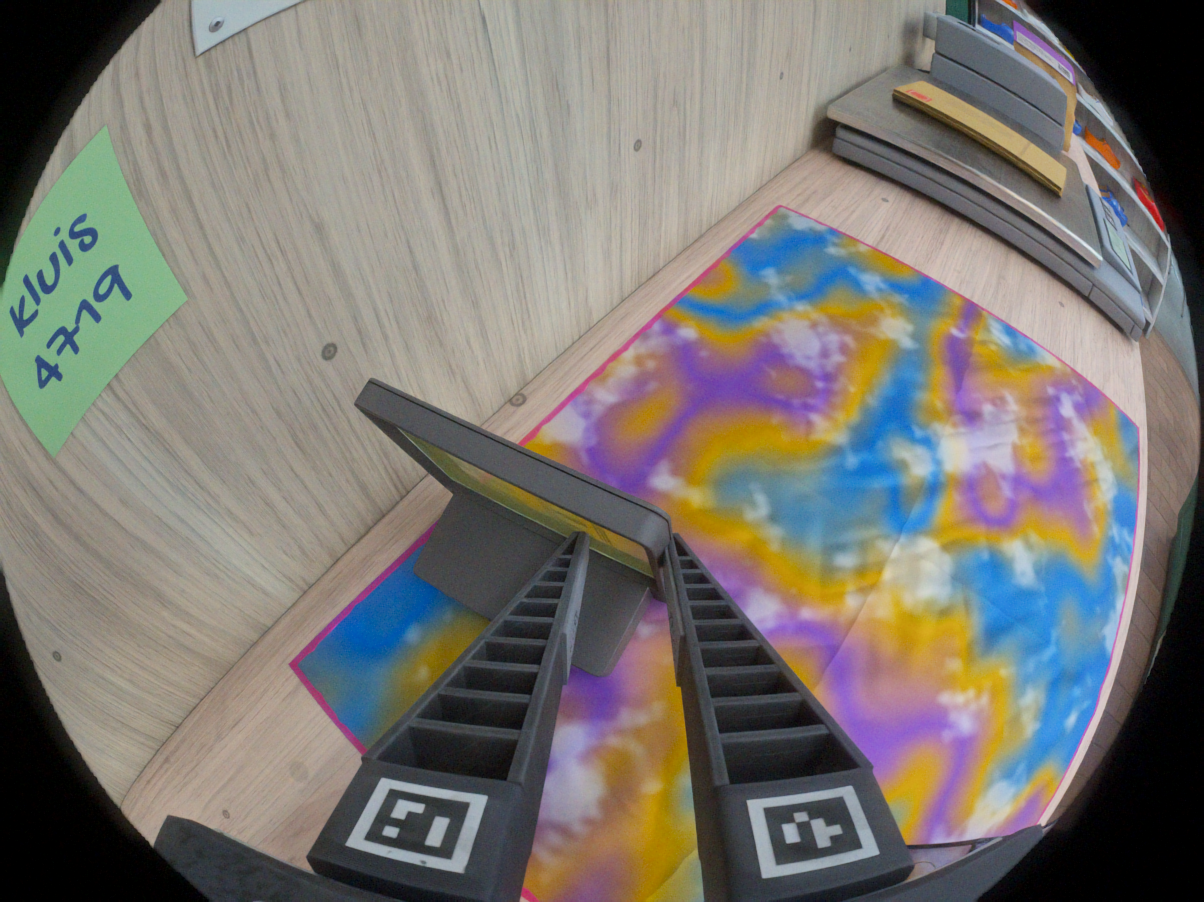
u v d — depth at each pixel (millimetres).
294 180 158
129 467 150
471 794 61
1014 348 338
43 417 107
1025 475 276
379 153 180
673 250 395
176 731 205
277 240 166
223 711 218
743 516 276
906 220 434
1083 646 203
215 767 197
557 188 267
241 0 96
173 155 115
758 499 281
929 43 796
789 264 392
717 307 365
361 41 144
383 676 234
